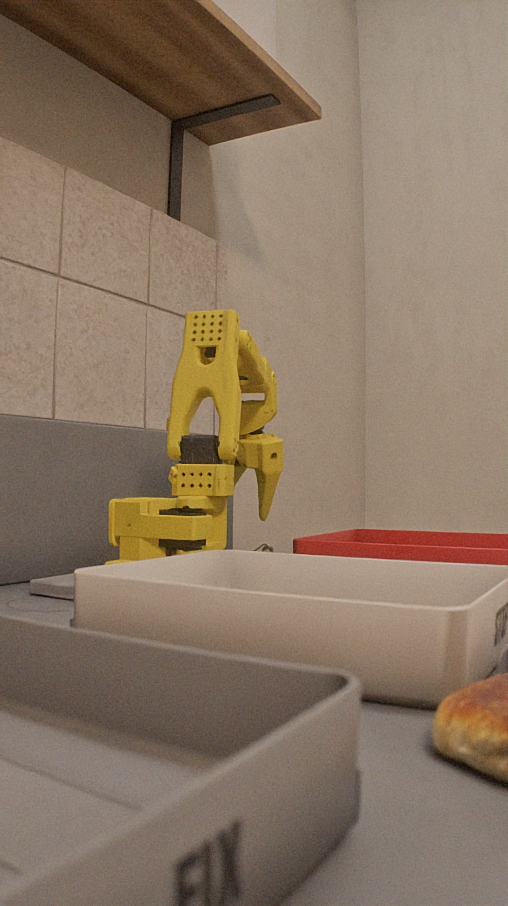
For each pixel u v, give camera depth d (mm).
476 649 323
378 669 321
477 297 1405
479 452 1397
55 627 262
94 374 787
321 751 170
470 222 1414
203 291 975
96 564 765
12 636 273
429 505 1445
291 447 1216
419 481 1457
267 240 1147
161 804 116
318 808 170
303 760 162
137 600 391
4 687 275
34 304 707
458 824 198
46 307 722
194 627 372
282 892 153
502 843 183
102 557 773
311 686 209
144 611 388
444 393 1436
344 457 1417
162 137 898
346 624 330
